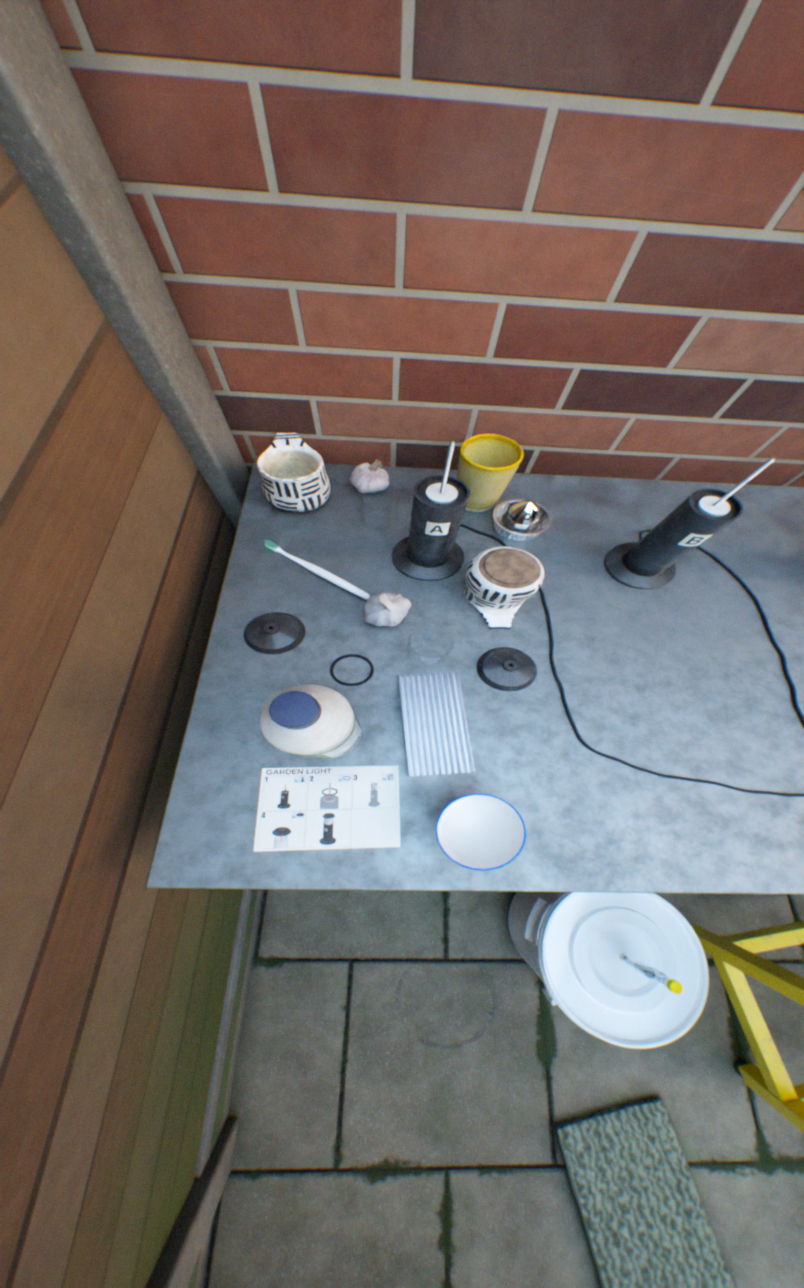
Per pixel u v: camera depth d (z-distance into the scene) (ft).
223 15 0.984
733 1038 3.356
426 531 1.674
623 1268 2.771
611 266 1.453
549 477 2.292
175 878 1.428
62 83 1.034
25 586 1.139
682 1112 3.160
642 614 1.959
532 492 2.240
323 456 2.359
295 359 1.805
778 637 1.944
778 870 1.533
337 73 1.062
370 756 1.628
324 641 1.820
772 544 2.175
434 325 1.656
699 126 1.137
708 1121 3.146
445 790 1.590
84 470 1.328
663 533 1.741
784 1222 2.949
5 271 1.032
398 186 1.265
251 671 1.747
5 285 1.034
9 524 1.081
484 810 1.510
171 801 1.527
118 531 1.507
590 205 1.298
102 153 1.179
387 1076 3.160
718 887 1.500
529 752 1.666
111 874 1.579
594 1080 3.211
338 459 2.379
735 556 2.130
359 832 1.514
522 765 1.643
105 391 1.401
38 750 1.212
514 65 1.045
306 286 1.532
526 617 1.920
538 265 1.454
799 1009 3.460
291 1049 3.197
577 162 1.208
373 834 1.513
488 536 2.096
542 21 0.983
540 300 1.561
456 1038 3.272
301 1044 3.212
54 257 1.171
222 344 1.747
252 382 1.916
